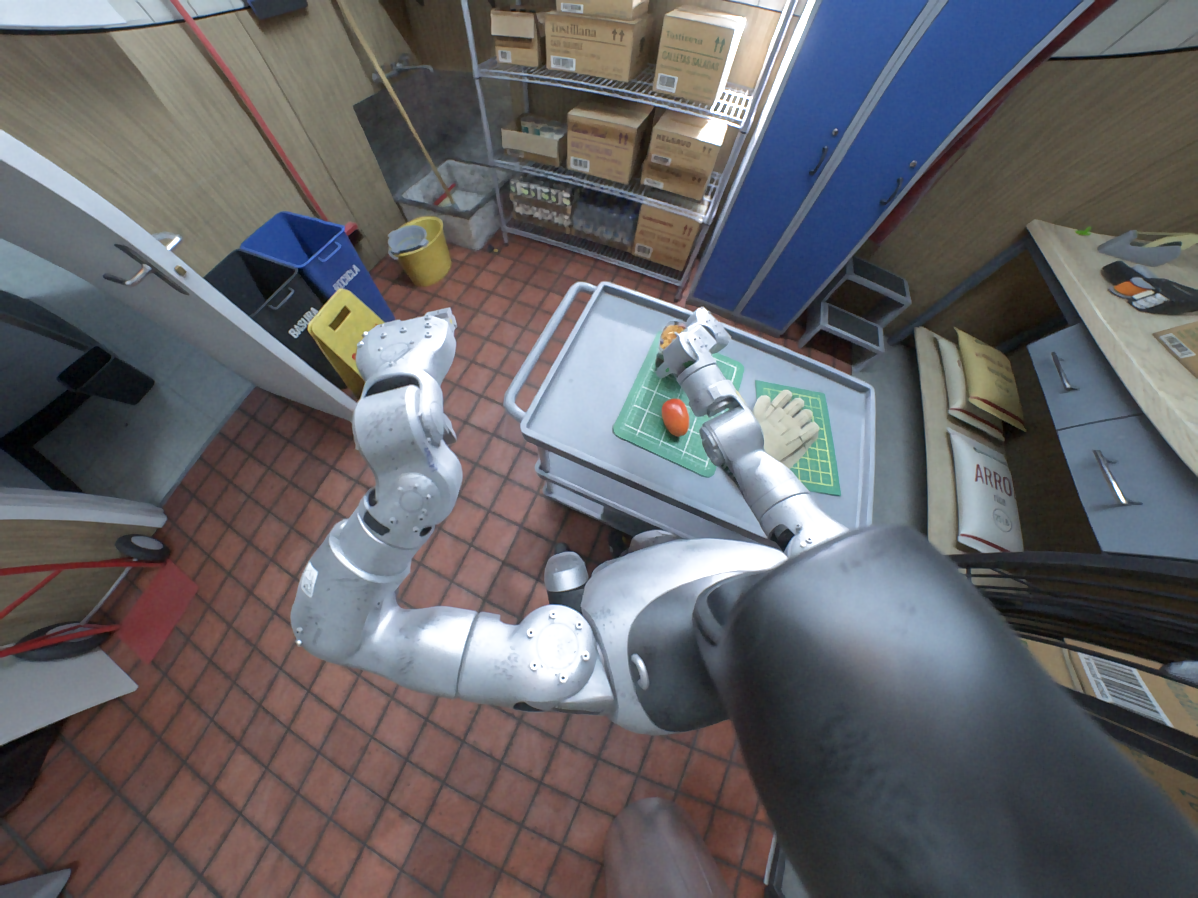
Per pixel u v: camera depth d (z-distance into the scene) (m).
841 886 0.067
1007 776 0.056
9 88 0.653
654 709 0.209
